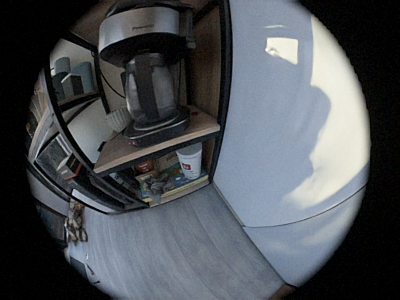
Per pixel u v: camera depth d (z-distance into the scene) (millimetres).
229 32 69
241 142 209
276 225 106
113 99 231
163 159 517
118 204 304
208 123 254
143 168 383
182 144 219
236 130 213
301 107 53
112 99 228
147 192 337
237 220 337
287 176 99
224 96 186
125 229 231
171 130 177
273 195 132
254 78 108
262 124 137
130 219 300
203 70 238
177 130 187
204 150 488
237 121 199
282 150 107
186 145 228
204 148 478
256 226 188
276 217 112
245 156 209
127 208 353
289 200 87
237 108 183
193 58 249
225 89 174
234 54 109
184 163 330
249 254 142
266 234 131
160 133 168
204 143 456
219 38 106
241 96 158
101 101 192
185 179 427
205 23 85
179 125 184
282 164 110
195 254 197
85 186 119
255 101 132
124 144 187
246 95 145
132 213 337
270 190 142
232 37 81
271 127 119
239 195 274
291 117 76
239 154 229
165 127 165
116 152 162
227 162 299
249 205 225
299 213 51
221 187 410
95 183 161
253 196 203
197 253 202
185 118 195
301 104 51
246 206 242
